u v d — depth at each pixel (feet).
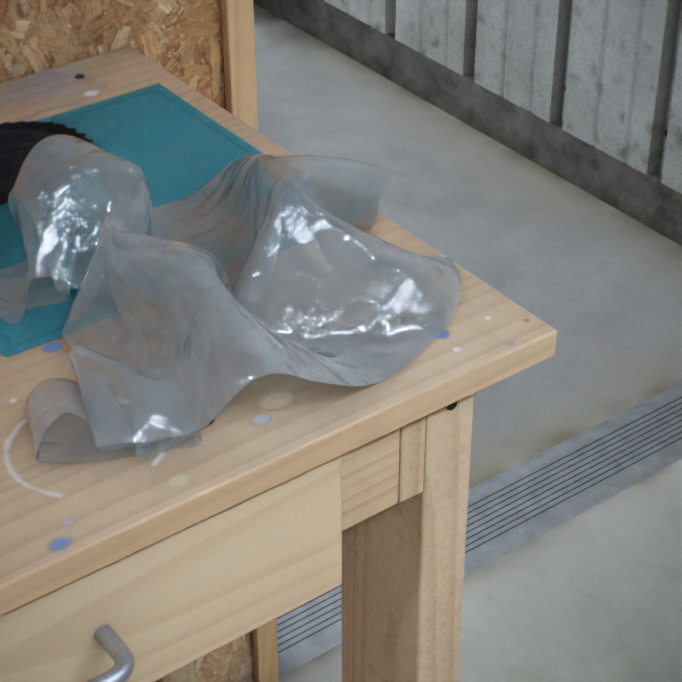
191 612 2.829
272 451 2.727
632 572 6.253
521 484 6.677
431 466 3.153
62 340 3.006
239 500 2.701
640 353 7.481
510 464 6.807
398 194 8.739
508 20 8.794
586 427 7.017
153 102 3.827
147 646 2.800
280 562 2.916
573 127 8.645
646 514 6.537
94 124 3.733
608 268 8.100
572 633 5.981
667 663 5.855
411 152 9.141
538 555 6.336
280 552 2.902
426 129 9.376
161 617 2.786
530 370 7.372
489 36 8.966
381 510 3.122
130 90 3.890
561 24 8.468
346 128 9.392
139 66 4.003
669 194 8.215
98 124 3.733
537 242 8.313
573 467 6.768
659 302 7.838
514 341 2.996
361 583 3.554
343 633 3.722
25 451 2.731
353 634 3.680
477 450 6.887
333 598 6.122
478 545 6.365
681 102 7.910
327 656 5.890
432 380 2.895
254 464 2.699
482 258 8.186
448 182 8.848
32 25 3.923
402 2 9.530
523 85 8.870
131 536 2.581
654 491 6.656
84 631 2.683
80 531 2.561
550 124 8.801
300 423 2.791
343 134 9.329
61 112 3.793
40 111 3.798
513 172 8.939
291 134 9.332
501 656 5.886
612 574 6.244
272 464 2.709
